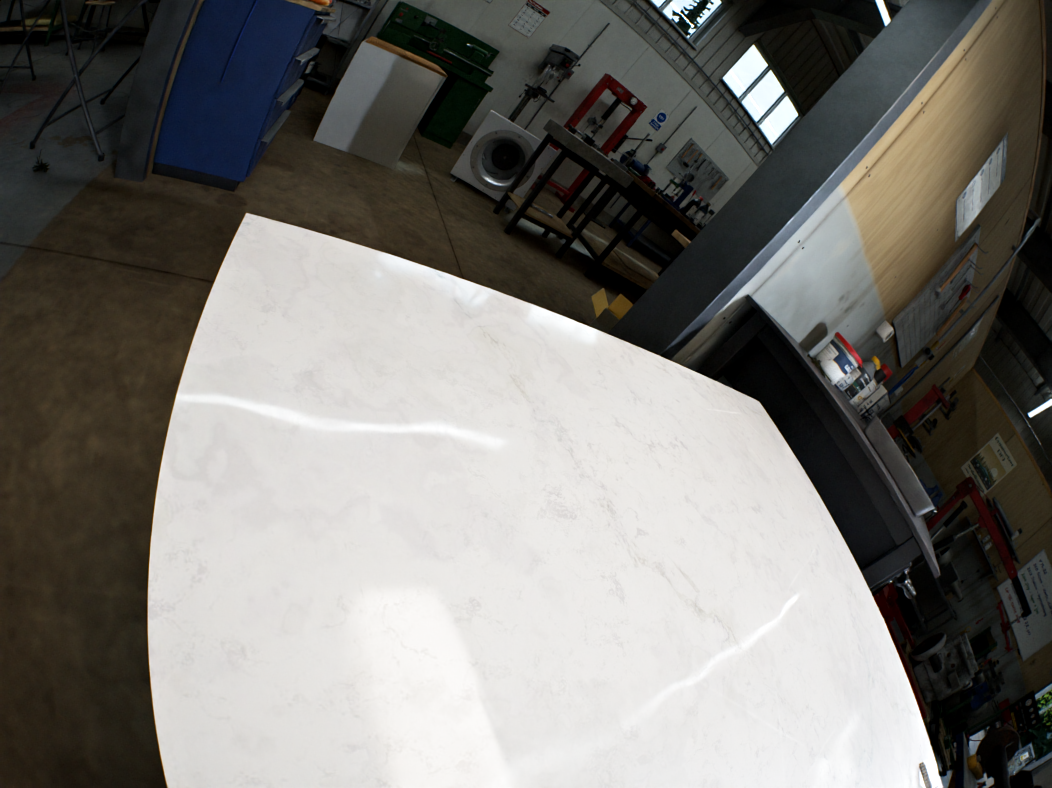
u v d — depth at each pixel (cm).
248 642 9.2
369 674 10.9
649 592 20.9
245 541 11.2
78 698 29.9
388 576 13.7
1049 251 237.8
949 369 263.0
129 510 59.3
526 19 336.1
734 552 29.0
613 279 390.2
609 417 30.7
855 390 128.0
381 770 8.8
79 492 51.9
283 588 11.1
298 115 241.9
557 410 27.2
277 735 7.9
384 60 198.6
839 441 68.7
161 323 88.7
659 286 94.3
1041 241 246.7
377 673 11.1
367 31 295.4
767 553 32.4
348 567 13.0
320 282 21.4
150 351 82.1
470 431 21.2
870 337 129.9
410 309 24.9
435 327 25.2
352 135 232.3
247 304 17.1
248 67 104.0
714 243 83.6
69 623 36.9
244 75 105.8
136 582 52.5
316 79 299.5
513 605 15.9
